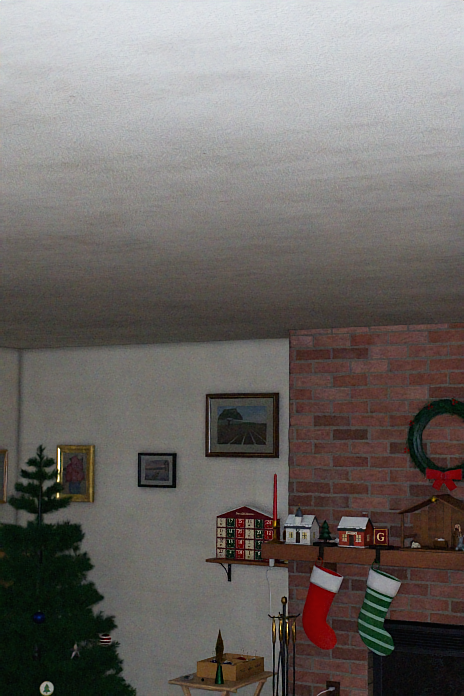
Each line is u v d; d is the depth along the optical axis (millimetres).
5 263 3937
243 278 4250
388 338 5895
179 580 6865
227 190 2773
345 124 2193
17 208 3007
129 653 6995
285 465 6586
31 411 7478
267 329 6141
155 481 6977
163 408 7002
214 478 6800
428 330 5796
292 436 6110
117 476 7126
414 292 4603
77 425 7297
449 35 1712
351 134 2263
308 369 6095
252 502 6670
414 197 2835
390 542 5811
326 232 3313
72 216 3108
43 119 2175
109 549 7116
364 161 2478
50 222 3195
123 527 7079
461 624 5610
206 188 2753
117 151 2410
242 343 6774
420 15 1633
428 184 2692
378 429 5884
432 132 2244
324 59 1823
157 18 1653
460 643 5625
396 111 2105
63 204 2952
